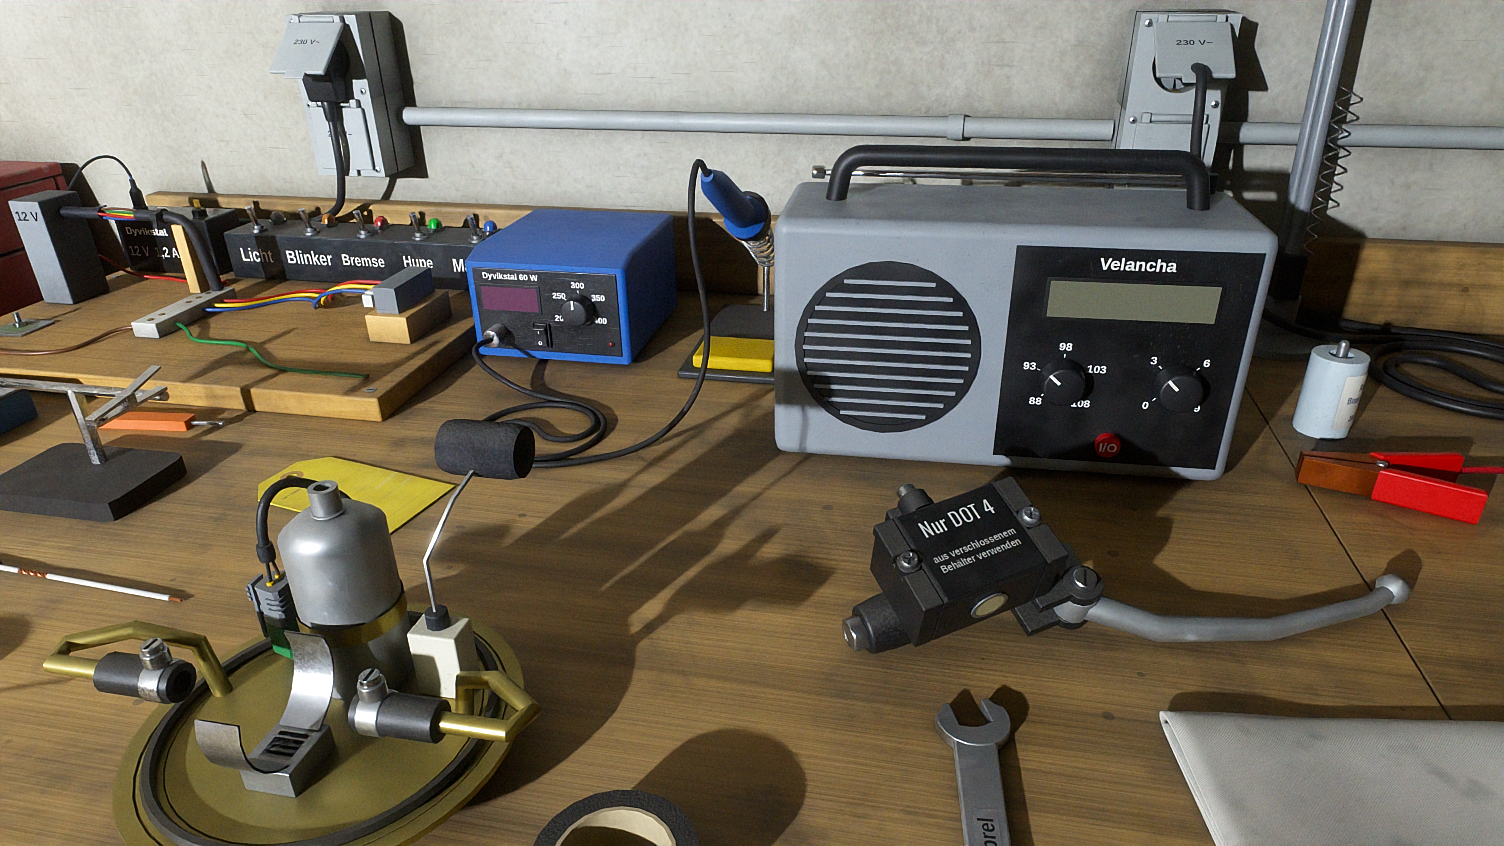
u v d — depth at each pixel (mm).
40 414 652
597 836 325
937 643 426
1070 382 509
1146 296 494
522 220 770
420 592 465
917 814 342
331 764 341
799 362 545
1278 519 513
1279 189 744
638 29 788
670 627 438
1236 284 485
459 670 362
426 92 850
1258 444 590
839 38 760
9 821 345
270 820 319
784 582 468
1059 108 750
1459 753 355
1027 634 427
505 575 476
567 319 684
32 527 523
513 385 665
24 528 522
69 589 471
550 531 512
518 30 809
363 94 807
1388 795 340
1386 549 486
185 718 363
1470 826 328
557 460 583
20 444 612
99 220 983
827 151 801
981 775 351
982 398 537
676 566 481
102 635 351
